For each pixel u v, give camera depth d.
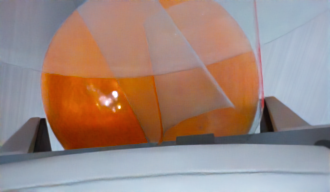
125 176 0.095
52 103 0.245
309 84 0.348
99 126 0.234
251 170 0.095
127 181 0.094
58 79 0.241
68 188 0.094
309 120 0.361
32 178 0.097
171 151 0.100
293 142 0.205
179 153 0.099
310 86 0.349
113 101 0.231
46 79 0.248
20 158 0.209
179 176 0.094
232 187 0.093
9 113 0.298
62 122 0.244
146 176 0.095
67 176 0.096
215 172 0.095
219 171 0.095
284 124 0.241
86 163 0.099
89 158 0.100
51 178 0.096
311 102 0.355
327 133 0.207
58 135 0.251
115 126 0.233
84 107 0.235
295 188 0.093
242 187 0.093
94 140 0.238
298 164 0.097
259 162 0.097
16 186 0.096
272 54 0.329
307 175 0.095
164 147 0.102
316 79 0.348
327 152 0.101
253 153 0.099
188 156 0.099
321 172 0.096
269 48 0.327
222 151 0.100
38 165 0.100
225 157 0.098
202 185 0.093
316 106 0.358
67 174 0.097
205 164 0.097
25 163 0.102
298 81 0.344
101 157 0.100
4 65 0.285
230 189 0.092
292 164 0.097
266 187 0.093
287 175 0.095
